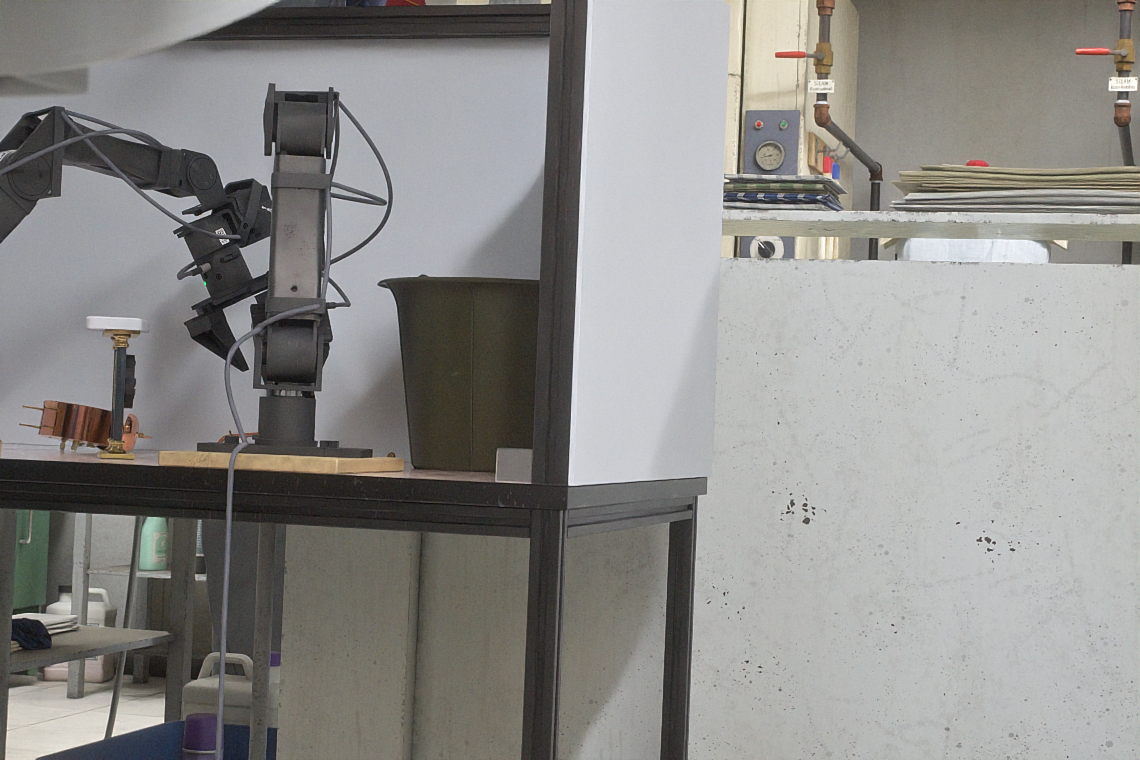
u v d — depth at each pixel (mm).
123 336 2524
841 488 2961
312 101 2501
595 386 2247
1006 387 2903
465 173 2971
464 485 2206
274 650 4021
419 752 3122
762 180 3018
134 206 3107
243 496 2284
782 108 5021
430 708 3120
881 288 2954
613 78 2276
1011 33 5944
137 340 3099
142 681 6430
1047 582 2880
